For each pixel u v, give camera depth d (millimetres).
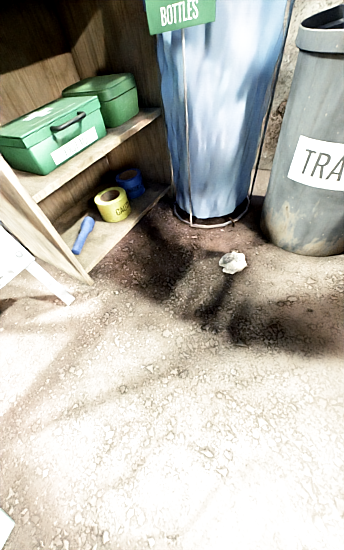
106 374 537
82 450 451
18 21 574
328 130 398
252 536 341
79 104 510
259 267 643
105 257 796
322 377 450
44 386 547
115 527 374
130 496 395
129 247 805
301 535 333
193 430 436
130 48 595
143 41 566
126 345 573
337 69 344
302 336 505
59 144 507
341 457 375
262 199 827
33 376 569
